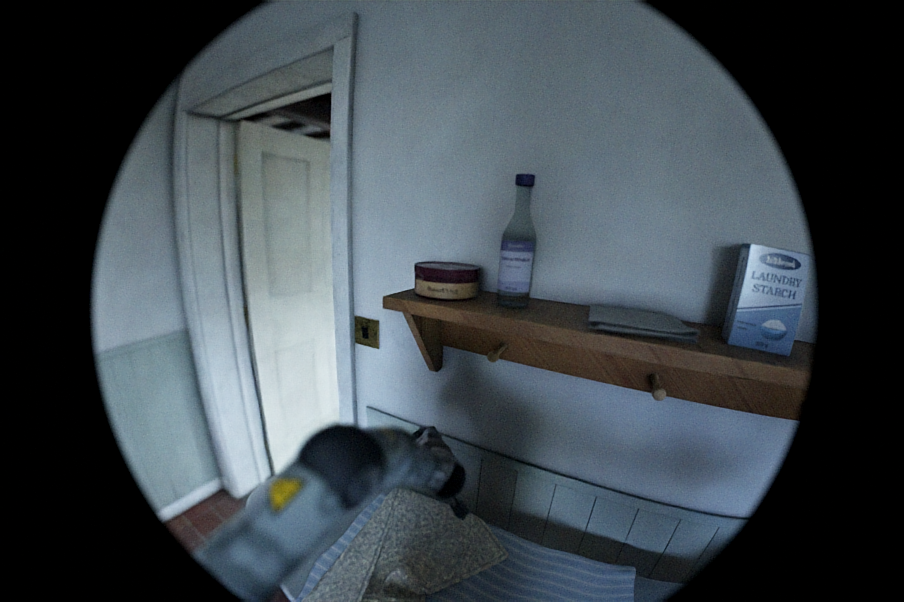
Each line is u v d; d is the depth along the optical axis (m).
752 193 0.456
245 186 1.392
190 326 1.431
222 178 1.320
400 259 0.793
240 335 1.548
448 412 0.826
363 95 0.742
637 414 0.617
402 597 0.521
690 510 0.592
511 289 0.544
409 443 0.300
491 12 0.572
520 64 0.575
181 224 1.245
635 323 0.464
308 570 0.556
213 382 1.445
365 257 0.841
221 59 0.974
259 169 1.437
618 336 0.436
